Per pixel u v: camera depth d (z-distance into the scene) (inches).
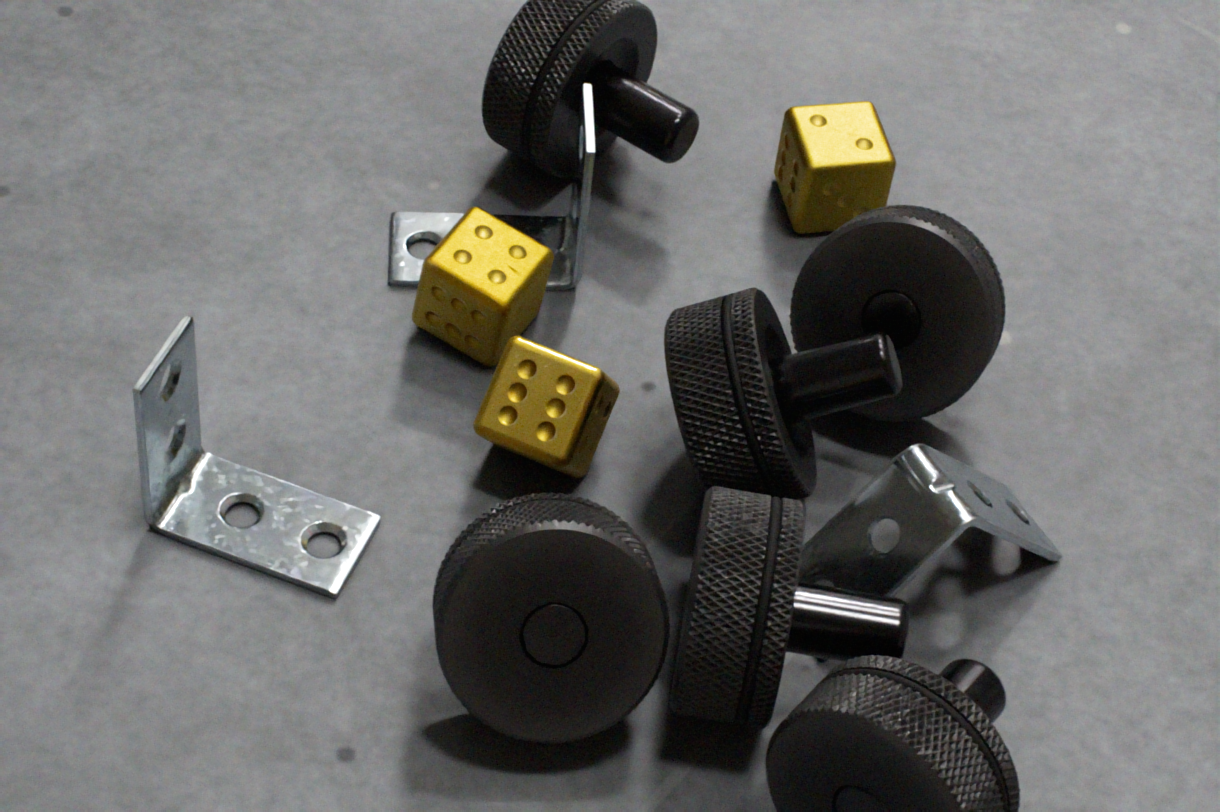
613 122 16.17
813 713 12.77
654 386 15.60
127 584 14.26
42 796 13.32
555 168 16.33
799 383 14.41
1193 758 14.16
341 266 16.02
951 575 14.85
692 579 13.19
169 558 14.41
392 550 14.59
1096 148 17.41
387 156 16.71
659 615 13.33
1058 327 16.25
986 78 17.78
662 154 16.07
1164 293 16.55
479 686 13.32
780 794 13.22
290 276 15.93
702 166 16.93
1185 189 17.22
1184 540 15.19
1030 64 17.93
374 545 14.60
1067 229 16.86
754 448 14.10
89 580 14.26
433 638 14.21
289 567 14.37
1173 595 14.90
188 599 14.23
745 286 16.24
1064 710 14.29
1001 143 17.35
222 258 15.97
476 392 15.44
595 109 16.21
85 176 16.34
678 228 16.52
